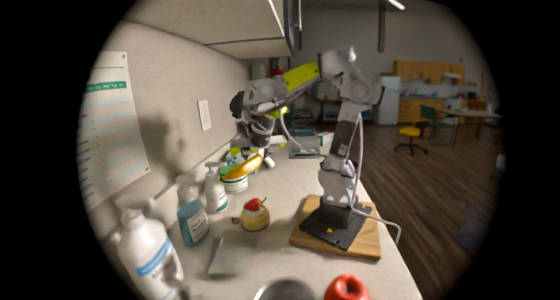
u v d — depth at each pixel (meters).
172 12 0.362
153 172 0.456
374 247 0.387
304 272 0.355
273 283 0.304
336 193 0.421
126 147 0.368
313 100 6.522
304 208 0.534
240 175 0.523
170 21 0.411
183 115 0.587
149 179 0.441
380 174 2.719
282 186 0.687
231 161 0.772
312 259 0.385
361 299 0.246
